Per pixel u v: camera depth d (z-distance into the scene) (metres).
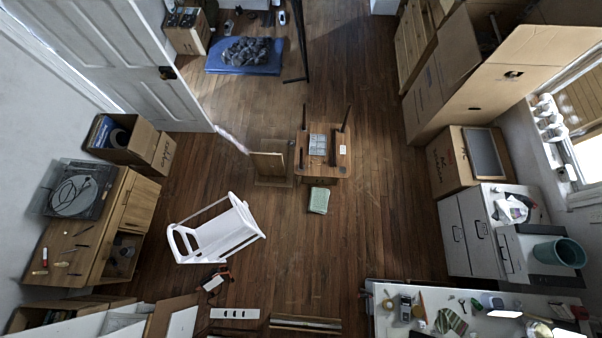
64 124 1.776
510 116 2.079
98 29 1.502
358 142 2.608
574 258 1.311
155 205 2.207
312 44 3.180
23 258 1.565
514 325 1.326
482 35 1.898
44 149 1.651
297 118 2.732
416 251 2.174
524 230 1.459
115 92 2.070
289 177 2.452
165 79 1.764
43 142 1.643
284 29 3.292
